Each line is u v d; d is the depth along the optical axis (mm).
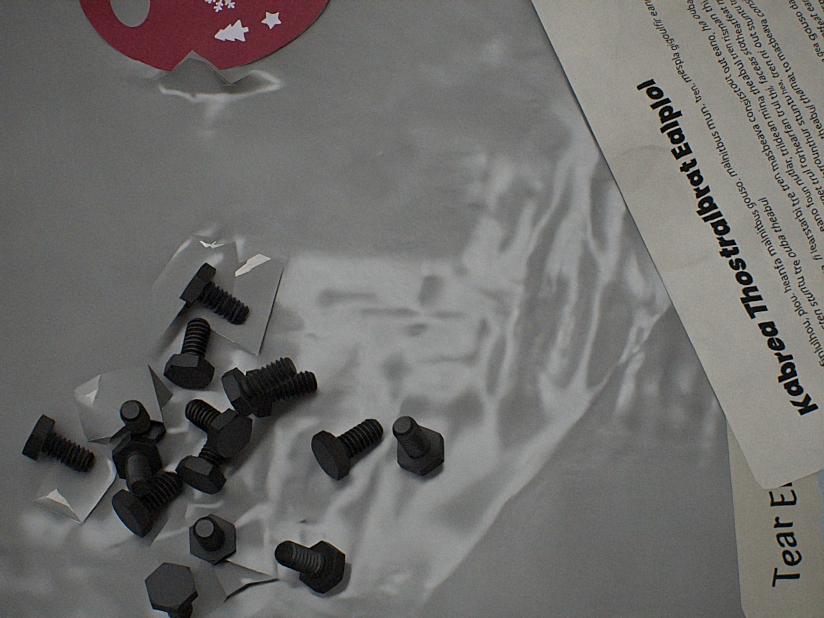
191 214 528
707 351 511
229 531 489
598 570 489
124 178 533
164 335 515
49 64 549
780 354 511
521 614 485
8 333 517
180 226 527
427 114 541
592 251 524
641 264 522
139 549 492
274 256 523
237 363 511
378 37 551
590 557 491
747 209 526
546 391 508
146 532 488
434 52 549
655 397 507
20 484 500
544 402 507
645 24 548
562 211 529
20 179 534
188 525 494
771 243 522
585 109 539
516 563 490
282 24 552
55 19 555
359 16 554
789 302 516
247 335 512
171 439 504
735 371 509
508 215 529
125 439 493
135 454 490
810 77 540
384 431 505
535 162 535
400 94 544
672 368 510
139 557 491
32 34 553
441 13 554
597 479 499
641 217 527
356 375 511
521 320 516
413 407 507
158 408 498
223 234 524
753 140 532
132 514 481
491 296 519
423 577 489
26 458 503
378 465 501
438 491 498
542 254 524
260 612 486
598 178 533
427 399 508
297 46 550
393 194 531
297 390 502
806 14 550
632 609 485
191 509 496
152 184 532
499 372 511
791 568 489
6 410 508
